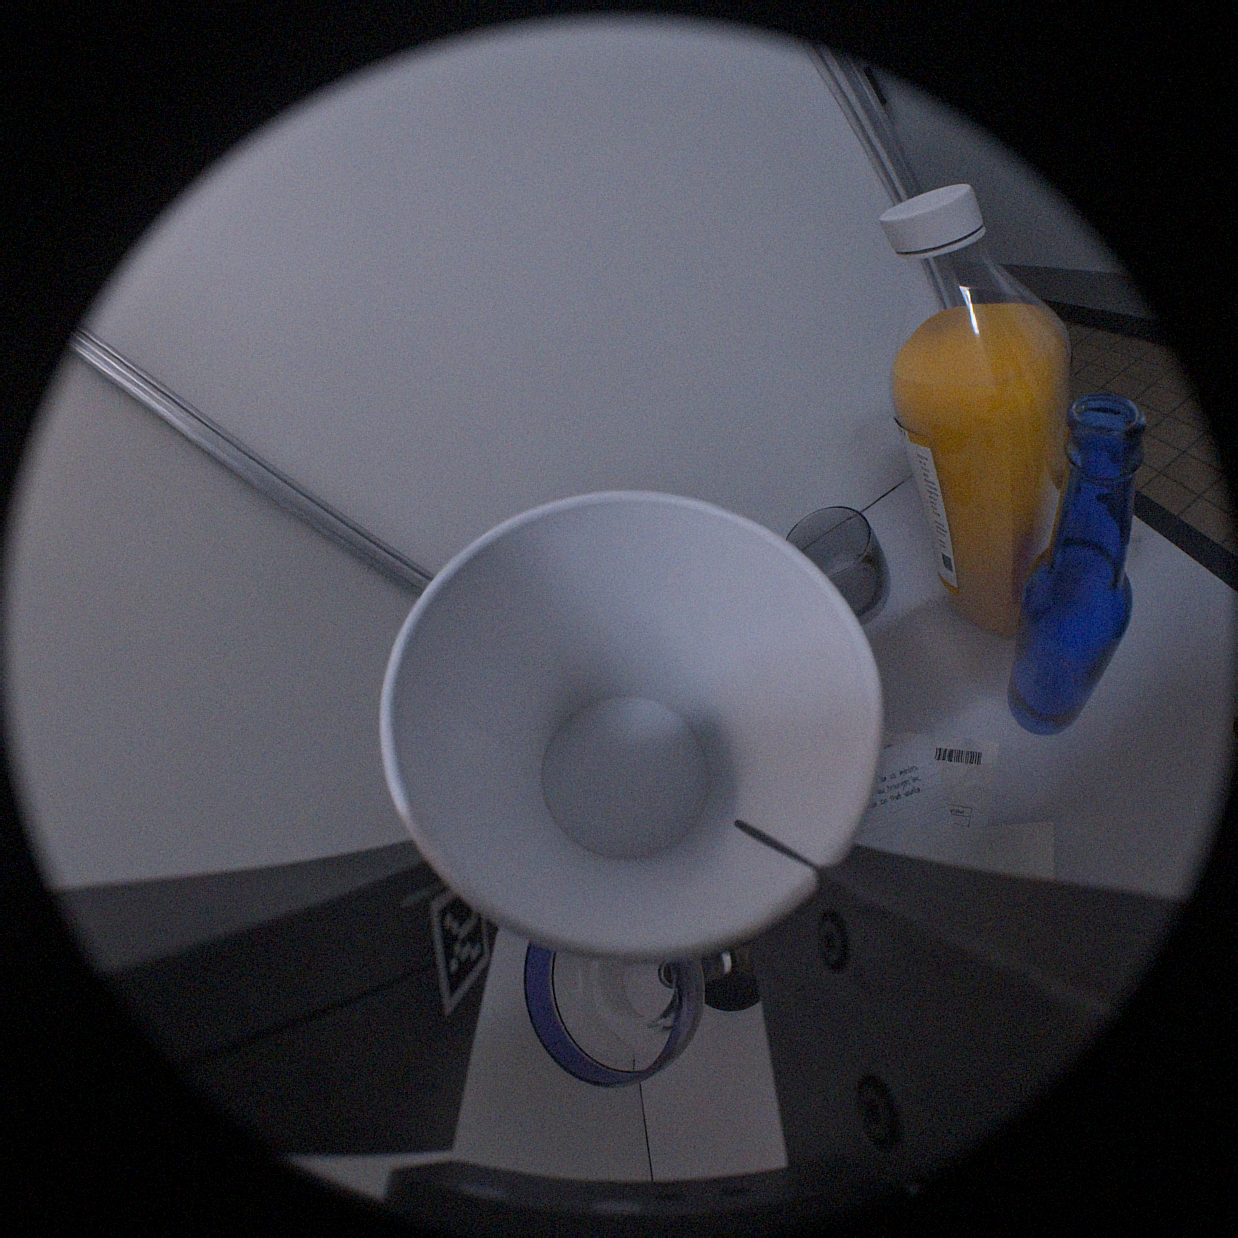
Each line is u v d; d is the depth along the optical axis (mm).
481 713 86
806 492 361
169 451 188
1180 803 84
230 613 206
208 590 196
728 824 93
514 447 308
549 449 313
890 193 151
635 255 208
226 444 228
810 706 74
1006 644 219
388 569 353
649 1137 175
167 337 151
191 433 206
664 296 232
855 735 58
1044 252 692
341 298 191
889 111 675
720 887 58
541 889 56
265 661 217
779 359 269
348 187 130
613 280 221
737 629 93
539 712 120
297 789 195
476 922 62
